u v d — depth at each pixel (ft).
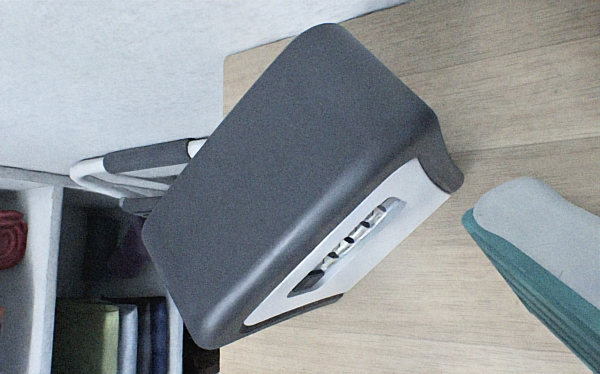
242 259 0.314
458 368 0.573
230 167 0.331
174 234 0.355
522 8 0.591
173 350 3.005
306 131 0.302
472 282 0.578
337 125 0.292
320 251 0.351
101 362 2.572
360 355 0.643
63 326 2.813
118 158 1.675
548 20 0.573
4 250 2.197
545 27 0.574
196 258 0.339
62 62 0.901
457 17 0.635
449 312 0.588
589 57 0.544
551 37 0.569
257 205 0.313
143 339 2.821
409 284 0.620
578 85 0.546
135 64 0.916
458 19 0.634
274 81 0.323
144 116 1.284
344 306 0.666
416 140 0.286
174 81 1.015
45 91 1.066
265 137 0.318
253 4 0.695
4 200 2.466
